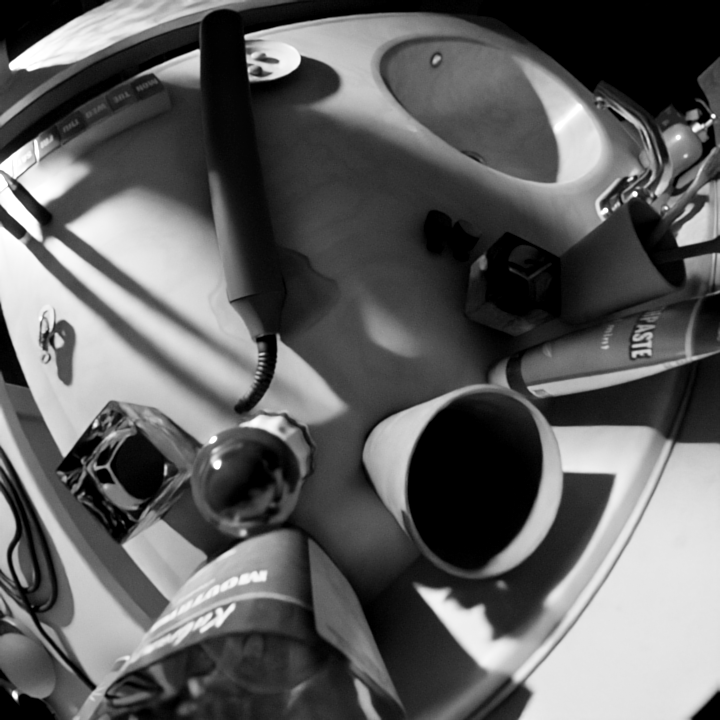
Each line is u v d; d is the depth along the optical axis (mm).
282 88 243
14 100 156
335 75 262
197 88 226
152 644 62
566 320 241
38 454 193
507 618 107
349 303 209
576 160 410
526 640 95
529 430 122
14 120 175
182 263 190
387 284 218
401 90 373
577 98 388
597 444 158
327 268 211
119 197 190
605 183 324
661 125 456
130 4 221
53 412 151
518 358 187
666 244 175
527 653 94
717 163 114
